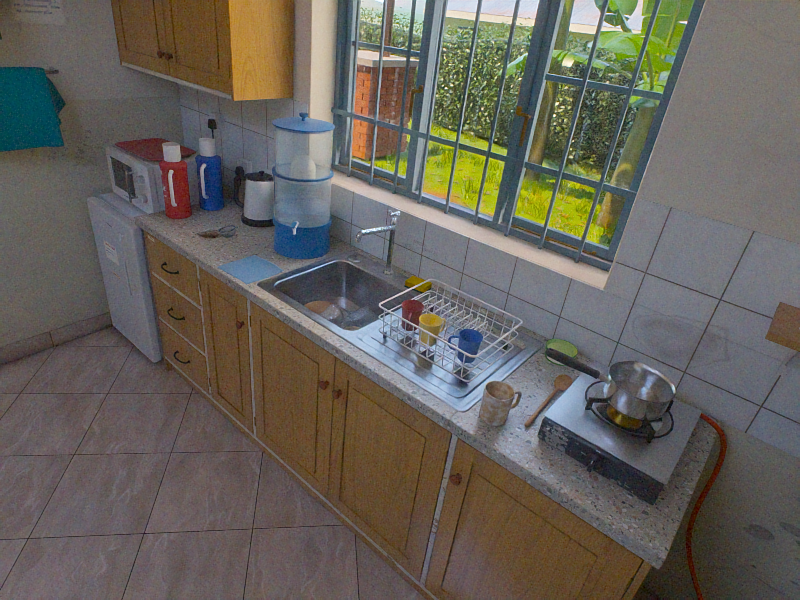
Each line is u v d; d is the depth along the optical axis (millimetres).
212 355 2298
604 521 1129
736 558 1576
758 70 1169
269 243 2203
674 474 1268
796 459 1376
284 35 2063
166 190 2262
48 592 1719
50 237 2617
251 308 1925
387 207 2059
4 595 1696
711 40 1207
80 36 2372
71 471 2144
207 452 2306
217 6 1890
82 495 2051
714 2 1181
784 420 1358
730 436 1470
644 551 1085
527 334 1772
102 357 2805
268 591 1796
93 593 1731
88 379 2641
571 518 1227
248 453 2326
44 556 1822
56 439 2282
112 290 2799
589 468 1208
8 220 2447
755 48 1160
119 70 2552
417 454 1546
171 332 2533
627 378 1379
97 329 2997
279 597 1782
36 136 2309
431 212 2026
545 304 1723
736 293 1336
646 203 1411
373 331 1696
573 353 1643
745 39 1166
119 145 2493
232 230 2183
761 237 1261
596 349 1652
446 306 1884
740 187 1263
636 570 1151
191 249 2076
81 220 2699
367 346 1606
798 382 1308
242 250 2116
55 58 2333
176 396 2599
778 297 1278
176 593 1758
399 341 1660
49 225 2591
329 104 2256
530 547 1354
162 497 2081
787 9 1104
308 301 2078
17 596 1698
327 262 2095
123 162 2461
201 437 2379
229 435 2408
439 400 1420
